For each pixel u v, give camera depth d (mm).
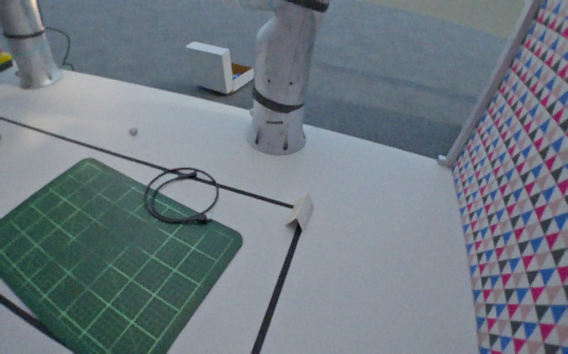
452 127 2505
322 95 2669
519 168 431
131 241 479
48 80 863
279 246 508
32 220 481
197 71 2389
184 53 3161
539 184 371
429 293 463
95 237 475
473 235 525
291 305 431
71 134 682
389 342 400
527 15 459
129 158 636
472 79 3569
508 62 526
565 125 339
